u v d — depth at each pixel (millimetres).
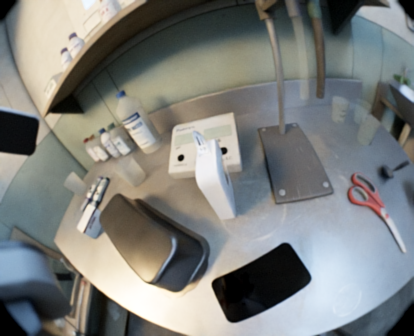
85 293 356
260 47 303
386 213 97
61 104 380
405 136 146
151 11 175
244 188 270
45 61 256
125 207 237
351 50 197
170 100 470
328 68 284
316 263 130
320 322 57
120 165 505
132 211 225
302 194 206
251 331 90
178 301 150
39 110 476
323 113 341
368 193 143
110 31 172
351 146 229
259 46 301
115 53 328
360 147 214
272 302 99
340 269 102
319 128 306
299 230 178
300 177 228
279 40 273
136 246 173
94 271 208
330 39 208
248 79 386
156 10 180
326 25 179
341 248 123
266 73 361
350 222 140
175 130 370
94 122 561
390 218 86
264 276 128
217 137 317
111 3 140
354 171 191
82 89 427
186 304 145
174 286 152
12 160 287
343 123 284
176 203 297
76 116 532
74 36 183
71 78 264
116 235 195
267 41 284
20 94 283
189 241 193
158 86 431
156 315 132
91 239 284
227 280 138
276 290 109
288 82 350
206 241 218
